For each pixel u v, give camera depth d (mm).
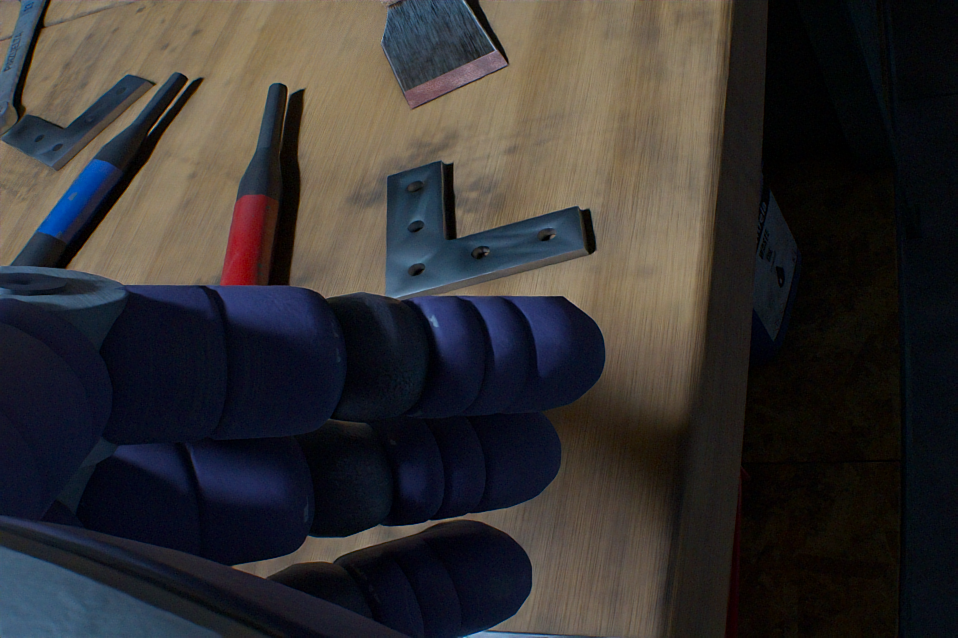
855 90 1062
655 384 261
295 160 380
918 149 1365
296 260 345
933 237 1276
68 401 72
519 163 330
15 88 512
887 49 1282
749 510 999
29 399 67
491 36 377
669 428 252
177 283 364
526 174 326
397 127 367
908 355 1054
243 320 91
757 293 1003
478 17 388
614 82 335
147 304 88
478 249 310
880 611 891
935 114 1388
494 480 115
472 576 116
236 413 91
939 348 1186
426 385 101
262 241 342
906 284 1106
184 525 98
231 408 90
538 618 236
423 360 99
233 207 378
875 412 1005
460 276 305
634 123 320
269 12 456
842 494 970
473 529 122
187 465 101
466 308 104
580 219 300
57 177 445
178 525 98
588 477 253
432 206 328
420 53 380
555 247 297
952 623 1002
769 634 919
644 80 330
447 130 354
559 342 106
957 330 1190
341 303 100
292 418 94
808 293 1118
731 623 899
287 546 106
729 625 905
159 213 395
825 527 958
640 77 331
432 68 373
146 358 85
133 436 89
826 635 898
